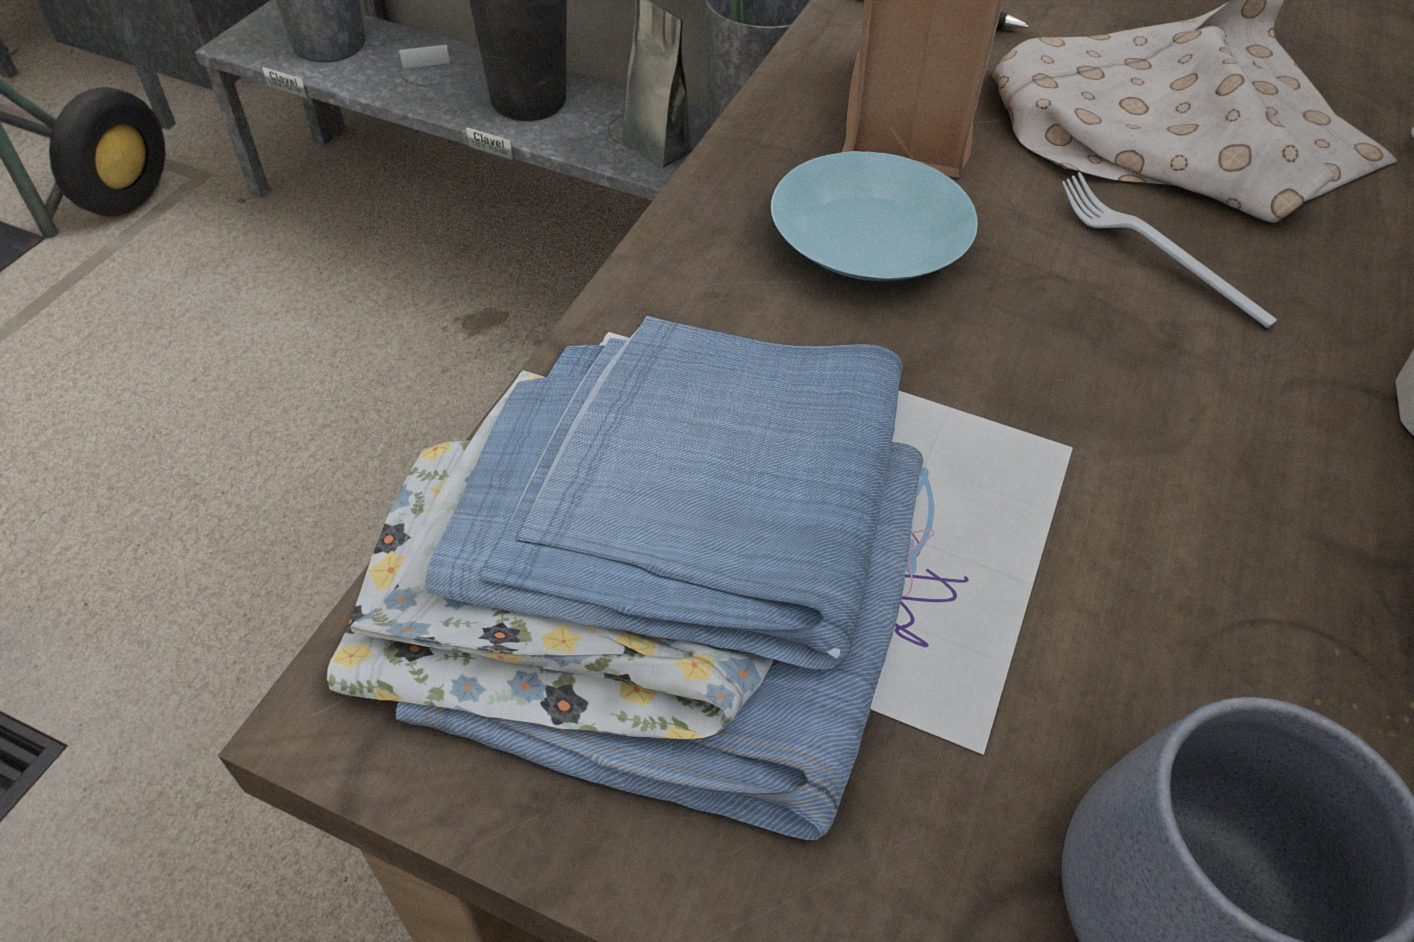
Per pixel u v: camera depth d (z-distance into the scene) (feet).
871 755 1.397
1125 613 1.549
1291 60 2.547
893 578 1.508
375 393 5.795
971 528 1.635
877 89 2.116
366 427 5.638
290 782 1.349
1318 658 1.511
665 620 1.413
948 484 1.689
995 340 1.907
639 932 1.248
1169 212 2.163
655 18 5.117
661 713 1.361
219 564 5.064
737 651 1.413
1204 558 1.616
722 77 5.007
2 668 4.684
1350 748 1.105
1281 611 1.560
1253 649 1.517
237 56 6.078
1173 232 2.122
